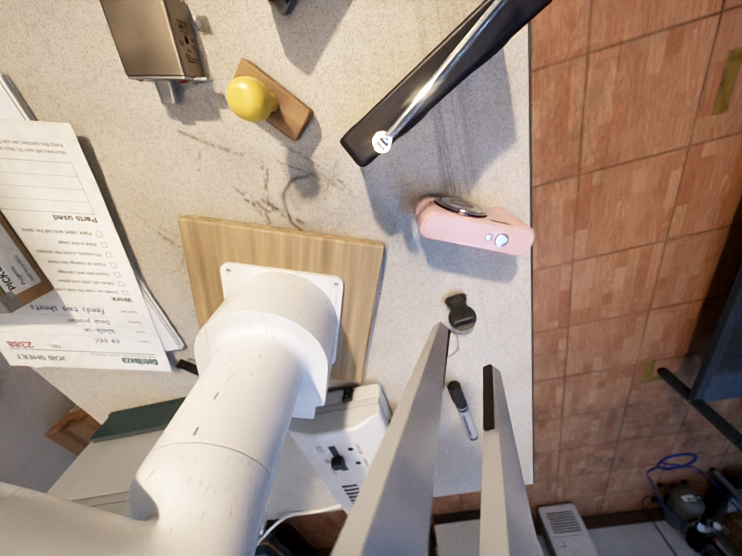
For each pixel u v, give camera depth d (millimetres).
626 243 1290
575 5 892
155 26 197
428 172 274
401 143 261
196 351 264
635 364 1669
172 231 302
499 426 114
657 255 1321
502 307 353
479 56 164
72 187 269
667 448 2099
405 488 74
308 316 267
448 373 410
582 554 2198
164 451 165
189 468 156
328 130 256
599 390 1779
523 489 101
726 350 1319
